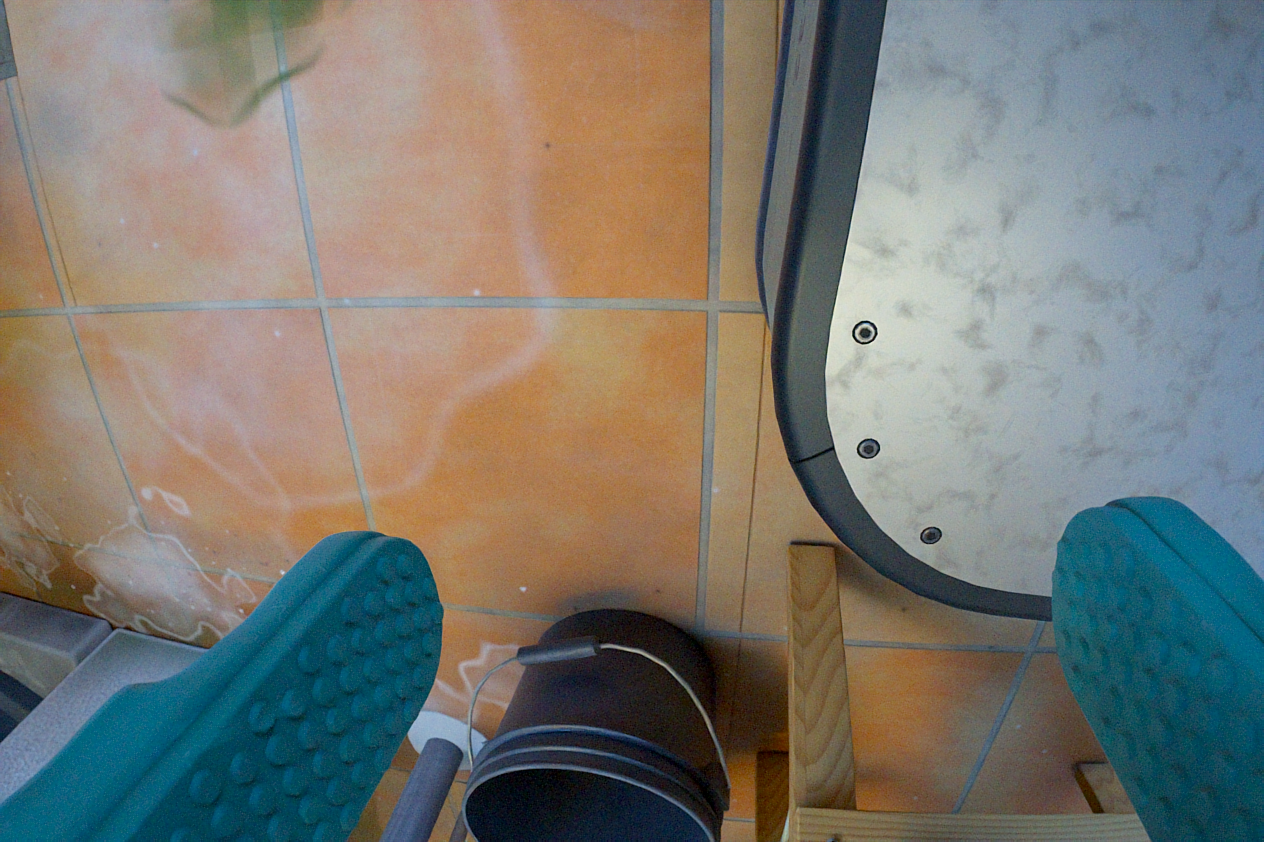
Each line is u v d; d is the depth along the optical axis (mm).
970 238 196
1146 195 178
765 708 665
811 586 518
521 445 568
